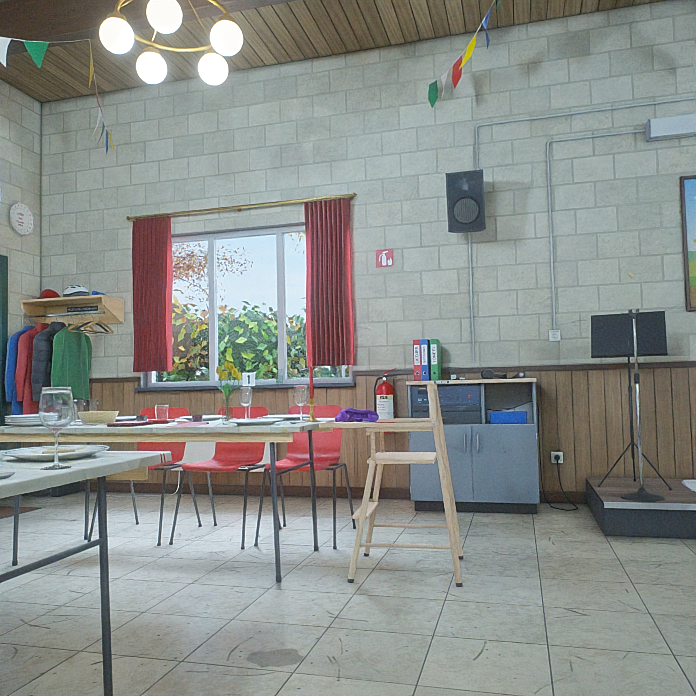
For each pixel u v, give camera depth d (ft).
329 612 8.565
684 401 15.351
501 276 16.637
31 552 12.171
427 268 17.158
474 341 16.748
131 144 19.751
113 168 19.885
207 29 16.720
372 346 17.471
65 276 20.179
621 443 15.679
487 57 16.981
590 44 16.305
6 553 12.138
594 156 16.167
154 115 19.583
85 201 20.106
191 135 19.223
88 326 18.160
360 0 15.607
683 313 15.469
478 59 17.041
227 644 7.562
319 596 9.232
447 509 9.683
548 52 16.575
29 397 18.429
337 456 13.393
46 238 20.431
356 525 13.924
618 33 16.139
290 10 15.956
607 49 16.192
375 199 17.619
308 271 17.678
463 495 14.974
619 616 8.187
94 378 19.748
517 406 15.979
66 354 18.469
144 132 19.651
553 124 16.459
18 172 19.656
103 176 19.978
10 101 19.438
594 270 16.045
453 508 11.030
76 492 19.227
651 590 9.176
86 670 6.938
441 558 11.121
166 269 18.885
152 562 11.270
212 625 8.185
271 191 18.457
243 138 18.754
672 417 15.405
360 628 7.974
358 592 9.373
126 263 19.615
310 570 10.560
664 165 15.720
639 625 7.871
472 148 16.979
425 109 17.363
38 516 15.746
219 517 15.129
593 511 14.351
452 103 17.174
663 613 8.258
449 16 16.368
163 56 18.013
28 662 7.178
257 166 18.597
